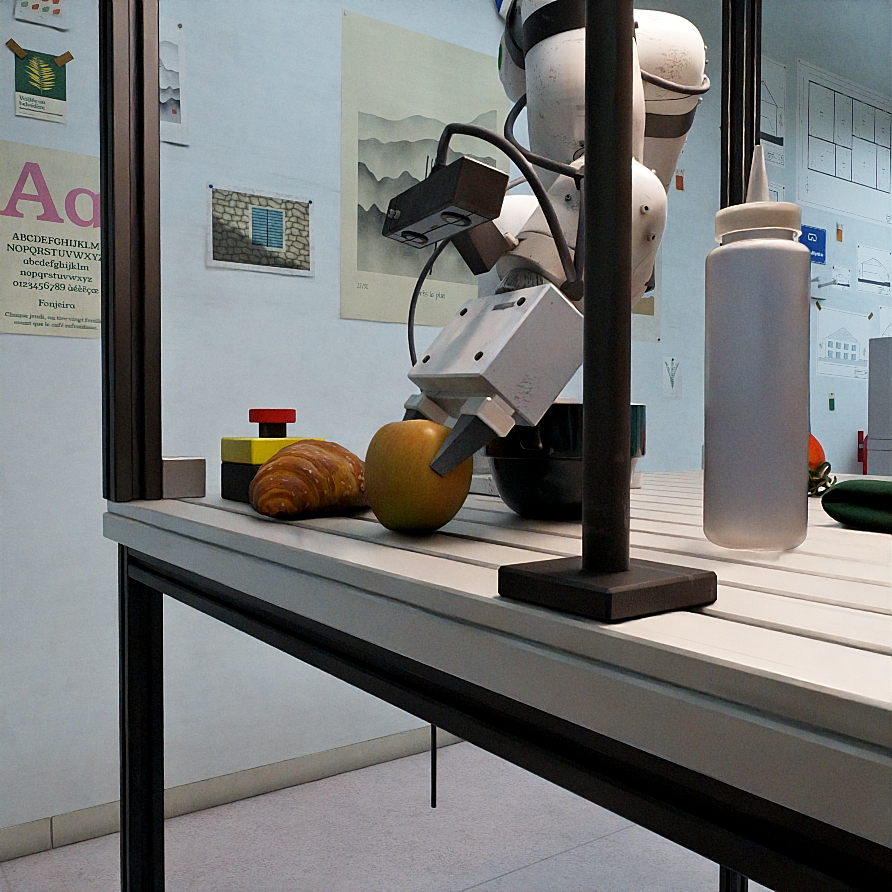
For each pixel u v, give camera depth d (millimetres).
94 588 2036
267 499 594
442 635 354
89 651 2033
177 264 2132
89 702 2035
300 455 621
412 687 396
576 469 584
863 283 3904
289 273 2300
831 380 3778
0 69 1900
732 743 243
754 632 284
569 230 531
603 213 324
